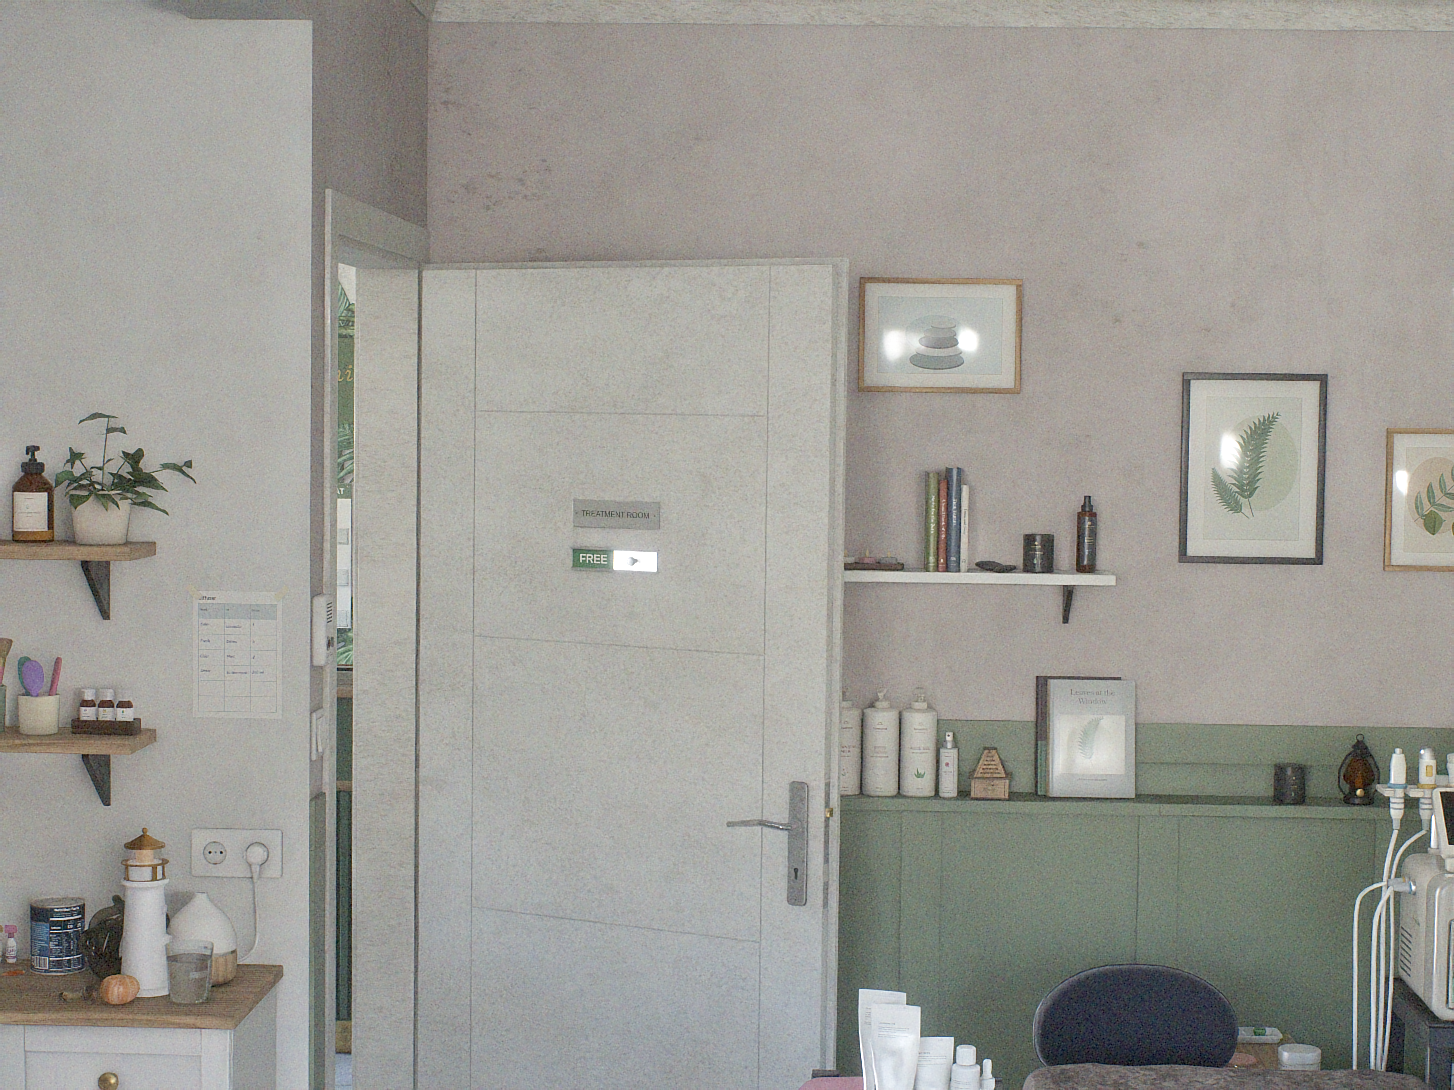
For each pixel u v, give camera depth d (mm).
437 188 5536
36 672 4224
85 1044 4002
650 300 5142
